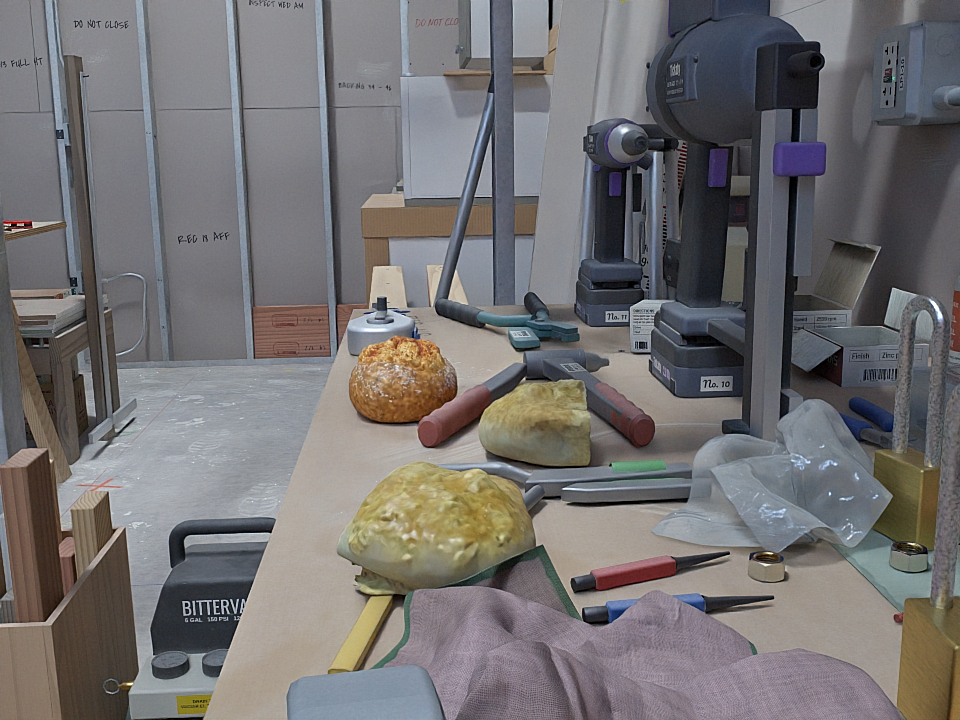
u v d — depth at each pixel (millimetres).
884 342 1080
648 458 780
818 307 1216
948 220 1089
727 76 789
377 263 2672
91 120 4876
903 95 1064
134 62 4836
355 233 5064
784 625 507
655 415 903
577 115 2492
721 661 444
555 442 741
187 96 4883
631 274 1330
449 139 2626
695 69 838
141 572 2591
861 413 882
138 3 4699
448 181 2647
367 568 533
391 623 516
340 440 841
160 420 4054
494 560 524
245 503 3088
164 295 4973
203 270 5051
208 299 5081
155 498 3143
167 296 5064
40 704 1434
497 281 1805
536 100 2621
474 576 518
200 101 4892
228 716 433
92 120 4876
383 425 884
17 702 1432
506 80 1737
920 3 1132
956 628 392
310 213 5030
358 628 495
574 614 504
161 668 1534
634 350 1163
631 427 805
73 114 3540
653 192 1581
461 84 2601
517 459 766
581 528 640
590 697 352
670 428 861
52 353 3410
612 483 684
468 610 457
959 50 1042
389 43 4895
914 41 1045
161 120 4897
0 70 4804
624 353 1172
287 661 479
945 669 385
